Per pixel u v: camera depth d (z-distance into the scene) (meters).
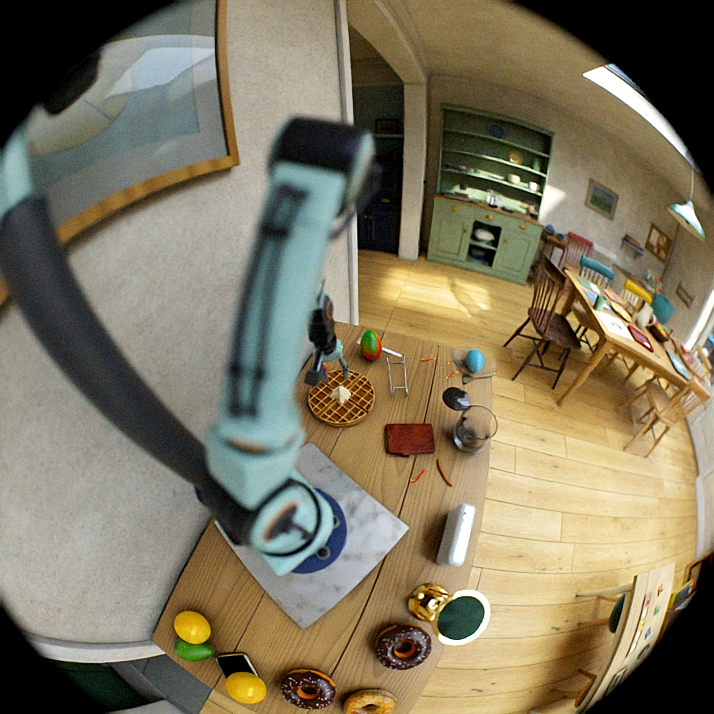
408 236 2.766
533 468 1.190
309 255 0.132
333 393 0.642
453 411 0.616
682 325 1.062
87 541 0.178
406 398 0.652
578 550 0.786
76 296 0.093
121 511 0.250
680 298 1.033
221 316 0.403
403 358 0.737
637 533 0.649
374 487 0.503
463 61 0.823
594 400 1.439
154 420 0.179
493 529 1.008
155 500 0.321
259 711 0.151
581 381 1.209
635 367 1.379
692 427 0.823
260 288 0.134
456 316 2.166
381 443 0.571
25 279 0.051
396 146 2.323
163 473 0.338
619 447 1.125
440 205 2.396
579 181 1.521
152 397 0.179
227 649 0.259
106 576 0.193
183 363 0.348
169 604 0.305
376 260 3.008
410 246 2.856
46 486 0.131
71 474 0.172
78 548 0.158
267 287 0.135
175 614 0.291
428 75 1.335
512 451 1.285
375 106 1.941
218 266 0.359
